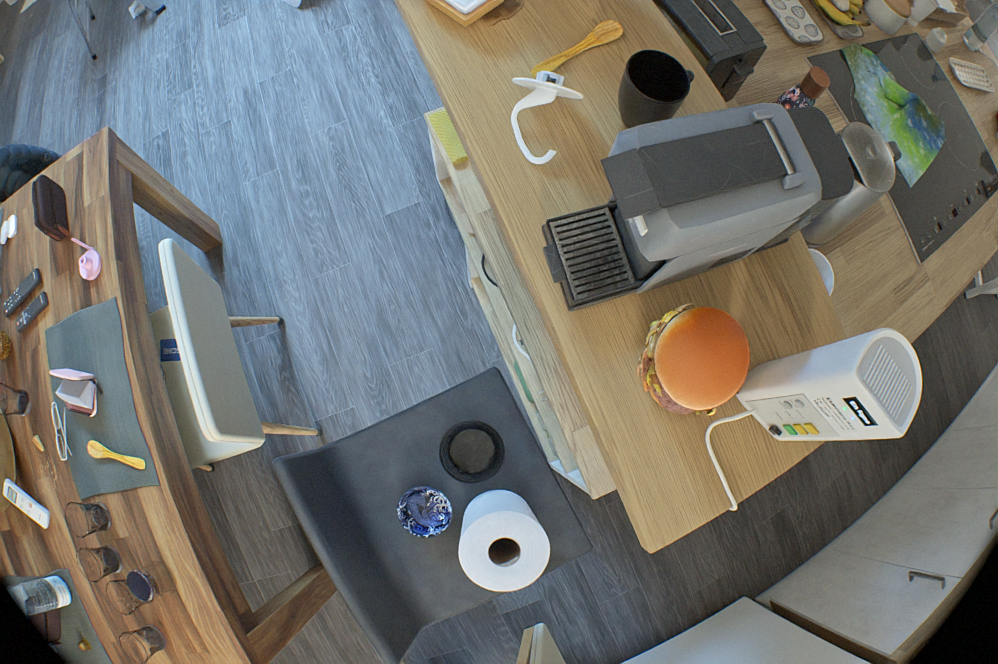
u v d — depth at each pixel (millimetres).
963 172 906
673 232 421
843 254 842
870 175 625
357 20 2070
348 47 2026
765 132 437
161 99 1976
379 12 2081
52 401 875
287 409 1625
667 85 654
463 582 832
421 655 1387
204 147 1899
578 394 620
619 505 1547
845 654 743
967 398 1598
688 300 633
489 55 731
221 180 1856
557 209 664
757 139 435
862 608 897
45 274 962
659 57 622
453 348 1691
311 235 1794
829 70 963
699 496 564
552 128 697
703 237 428
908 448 1555
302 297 1732
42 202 894
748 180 423
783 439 560
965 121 957
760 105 456
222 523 1500
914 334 796
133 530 808
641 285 612
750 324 624
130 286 1020
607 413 595
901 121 926
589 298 592
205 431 841
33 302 923
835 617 948
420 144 1892
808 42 963
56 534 780
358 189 1842
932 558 852
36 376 889
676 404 552
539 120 700
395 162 1872
